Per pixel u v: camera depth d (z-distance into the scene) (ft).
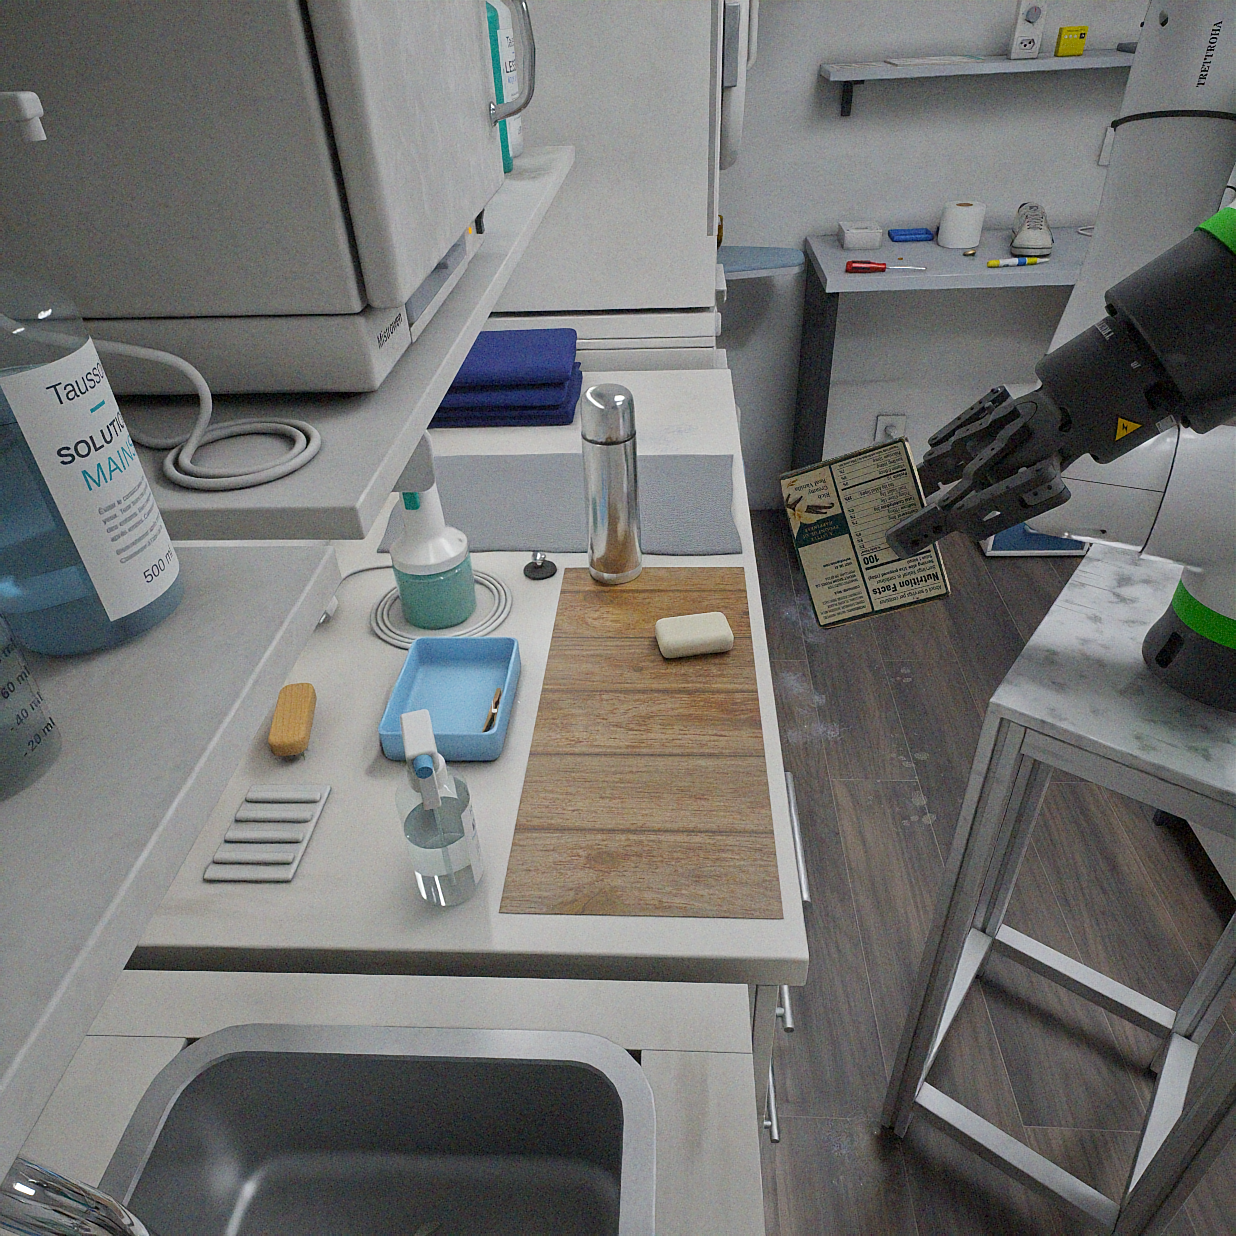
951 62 7.165
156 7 1.581
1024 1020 5.201
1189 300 1.542
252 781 2.896
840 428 9.621
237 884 2.564
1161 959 5.484
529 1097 2.204
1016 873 4.841
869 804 6.573
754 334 9.081
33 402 1.092
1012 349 9.035
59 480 1.145
